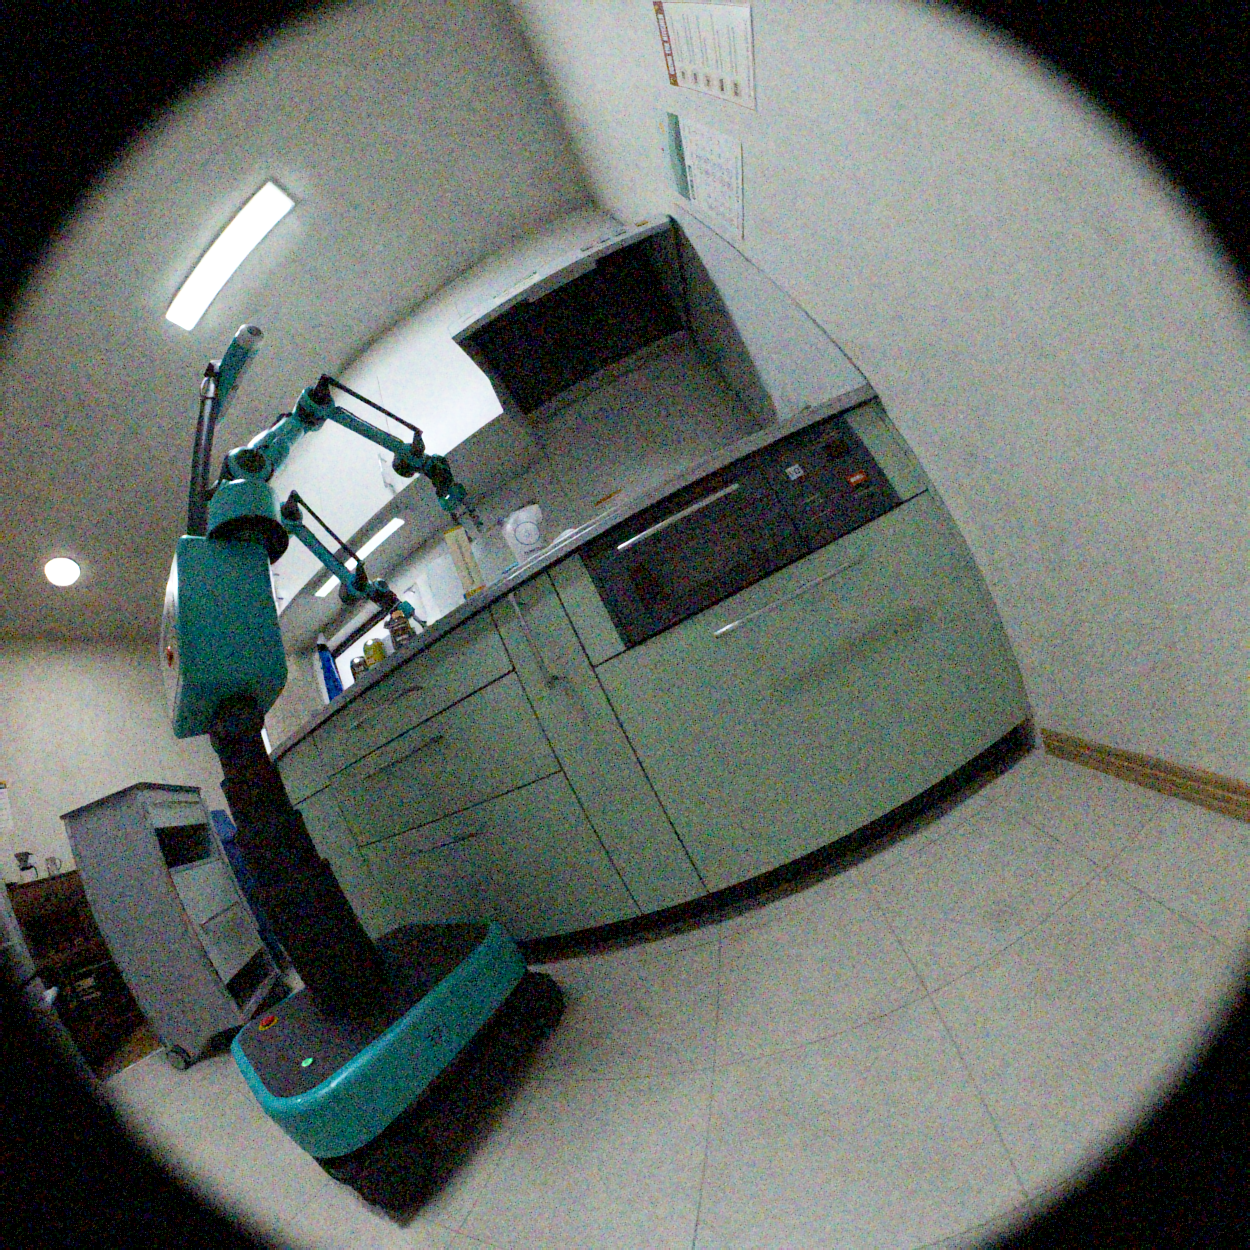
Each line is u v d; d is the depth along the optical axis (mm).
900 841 623
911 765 606
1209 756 142
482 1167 209
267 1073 186
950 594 598
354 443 1271
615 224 1044
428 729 813
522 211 1061
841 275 472
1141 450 174
